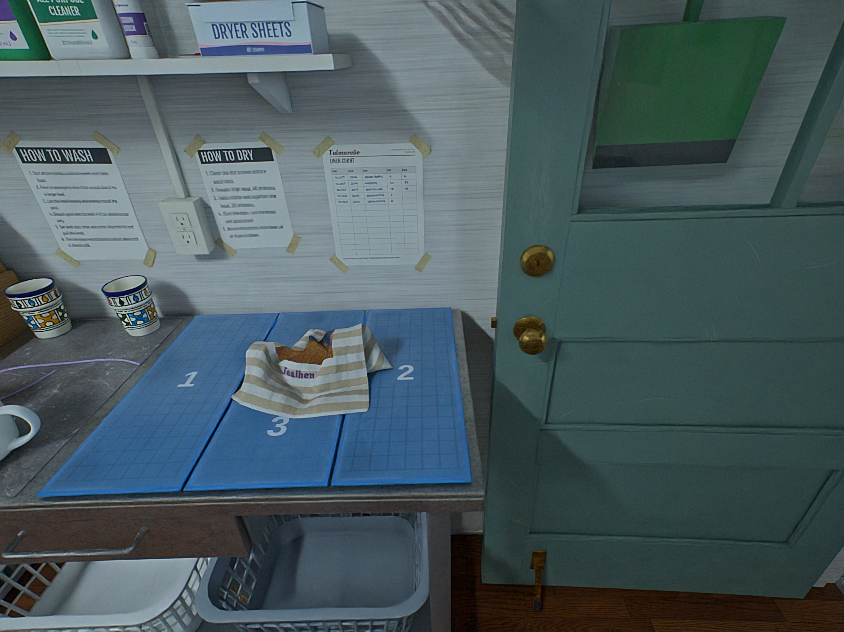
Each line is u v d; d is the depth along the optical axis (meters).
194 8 0.619
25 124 0.842
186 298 1.033
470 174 0.877
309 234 0.947
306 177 0.884
